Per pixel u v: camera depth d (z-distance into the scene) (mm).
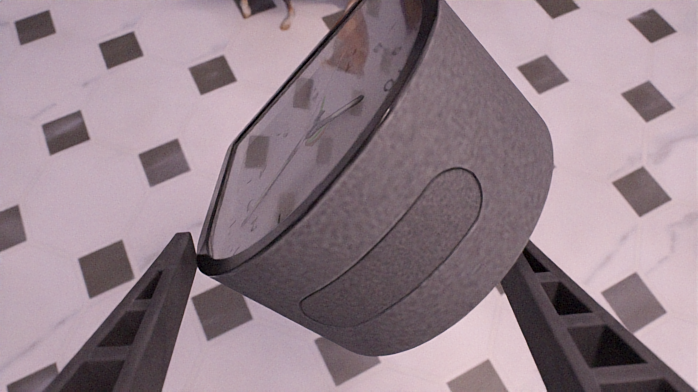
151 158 501
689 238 466
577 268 453
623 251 460
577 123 522
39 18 583
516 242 116
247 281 115
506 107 118
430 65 103
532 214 118
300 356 418
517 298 120
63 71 549
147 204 478
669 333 428
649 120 525
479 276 115
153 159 500
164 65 553
